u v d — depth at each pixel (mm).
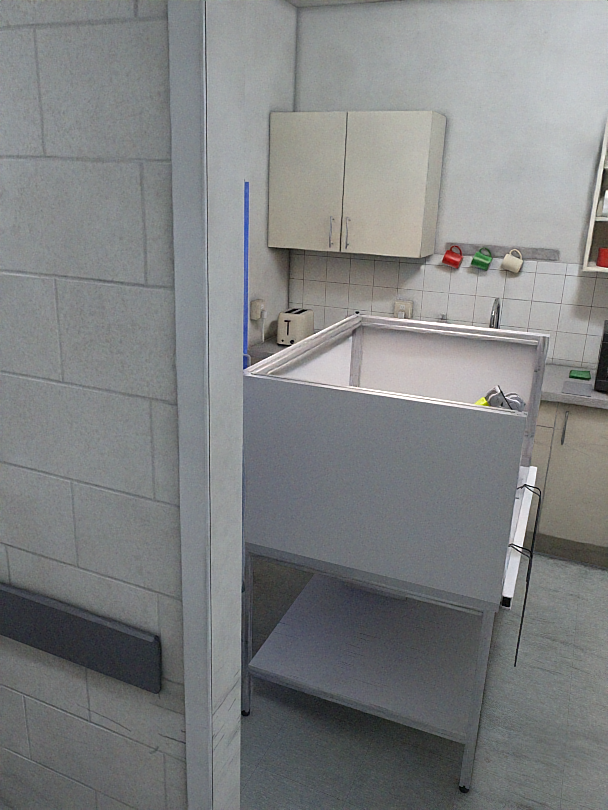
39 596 1472
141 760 1499
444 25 3474
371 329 2984
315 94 3840
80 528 1375
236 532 1337
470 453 1774
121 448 1270
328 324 4187
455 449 1787
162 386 1190
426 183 3429
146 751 1484
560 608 3066
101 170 1119
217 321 1140
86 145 1118
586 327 3583
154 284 1138
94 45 1061
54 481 1369
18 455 1392
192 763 1414
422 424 1803
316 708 2425
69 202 1164
